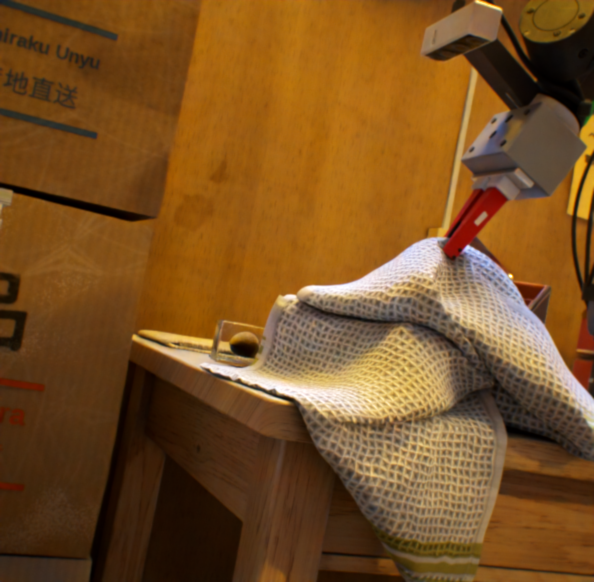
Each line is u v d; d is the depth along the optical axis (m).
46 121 0.715
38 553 0.725
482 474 0.633
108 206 0.740
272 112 1.160
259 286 1.163
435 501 0.608
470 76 1.274
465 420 0.640
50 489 0.725
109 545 1.016
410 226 1.248
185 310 1.125
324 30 1.185
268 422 0.577
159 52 0.749
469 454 0.629
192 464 0.832
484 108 1.288
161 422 0.963
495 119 0.750
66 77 0.719
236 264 1.149
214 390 0.683
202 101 1.123
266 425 0.578
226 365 0.828
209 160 1.129
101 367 0.736
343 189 1.205
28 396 0.714
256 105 1.151
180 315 1.122
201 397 0.711
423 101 1.248
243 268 1.153
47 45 0.711
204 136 1.126
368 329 0.665
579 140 0.703
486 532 0.693
